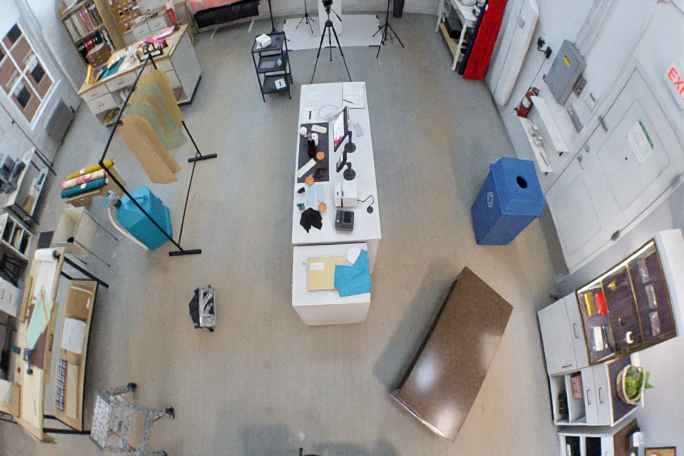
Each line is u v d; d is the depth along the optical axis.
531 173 2.423
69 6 3.104
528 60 2.973
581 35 1.948
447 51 4.509
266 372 2.513
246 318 2.713
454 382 2.071
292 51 4.446
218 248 3.009
